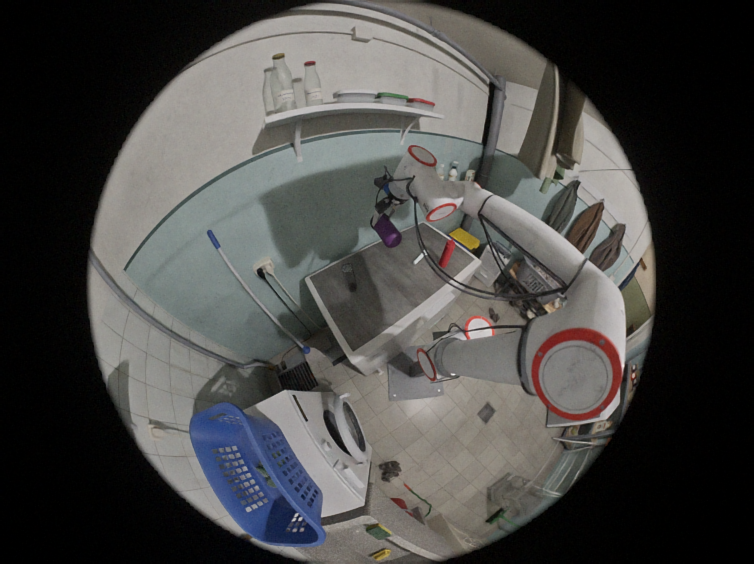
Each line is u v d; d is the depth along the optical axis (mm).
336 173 684
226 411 289
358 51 215
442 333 653
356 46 187
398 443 919
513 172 1009
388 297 789
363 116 518
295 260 893
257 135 359
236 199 480
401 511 291
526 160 108
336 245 1011
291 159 516
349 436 556
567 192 564
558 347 79
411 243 1027
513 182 1074
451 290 810
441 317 1455
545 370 91
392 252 980
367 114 517
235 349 993
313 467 337
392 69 338
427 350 432
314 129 470
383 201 443
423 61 306
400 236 537
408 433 968
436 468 722
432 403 1109
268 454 244
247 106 242
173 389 266
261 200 559
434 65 332
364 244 1157
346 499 247
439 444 868
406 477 702
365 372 1016
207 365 612
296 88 286
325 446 431
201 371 533
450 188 297
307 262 959
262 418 399
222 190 413
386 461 819
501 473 490
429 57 277
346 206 856
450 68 346
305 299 1165
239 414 272
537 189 880
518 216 208
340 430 567
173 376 309
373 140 642
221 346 860
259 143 388
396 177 366
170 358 343
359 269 906
